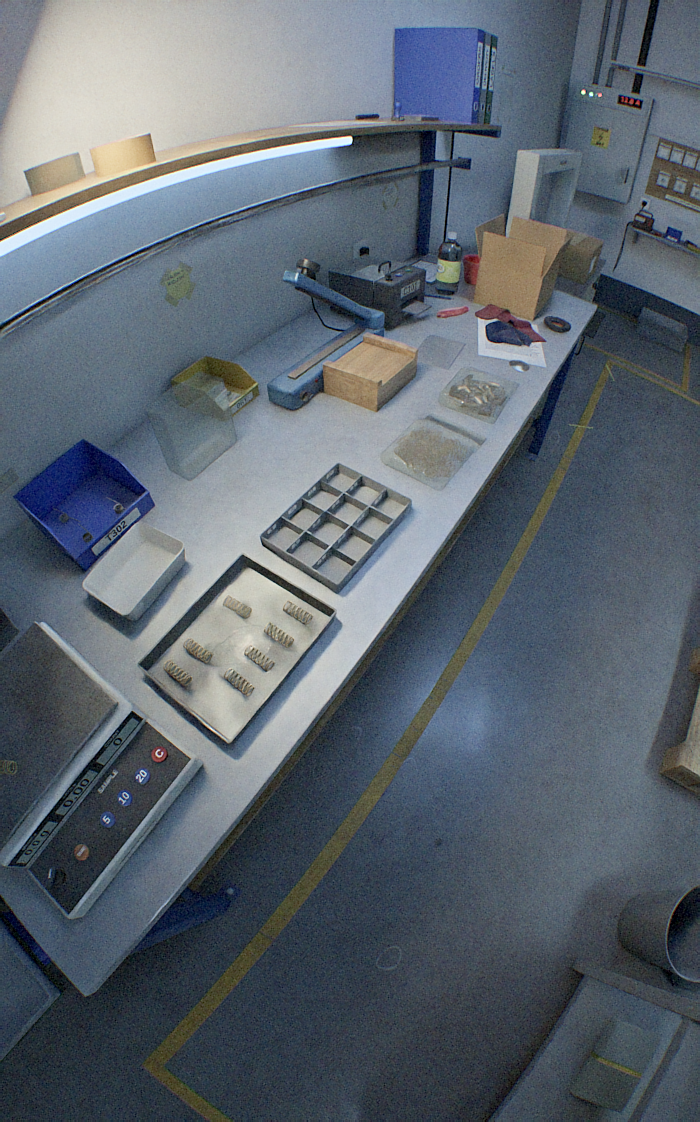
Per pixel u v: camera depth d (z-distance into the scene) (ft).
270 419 3.418
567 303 4.682
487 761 4.385
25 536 2.901
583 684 4.760
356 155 3.645
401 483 2.976
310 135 2.081
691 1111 1.179
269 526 2.693
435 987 3.181
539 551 5.810
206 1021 3.037
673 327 9.366
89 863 1.625
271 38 2.135
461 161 4.089
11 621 2.469
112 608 2.348
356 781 4.362
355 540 2.713
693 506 6.188
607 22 4.714
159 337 3.242
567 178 5.438
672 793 3.944
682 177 6.589
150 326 3.114
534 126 6.272
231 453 3.219
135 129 2.019
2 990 1.668
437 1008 3.061
